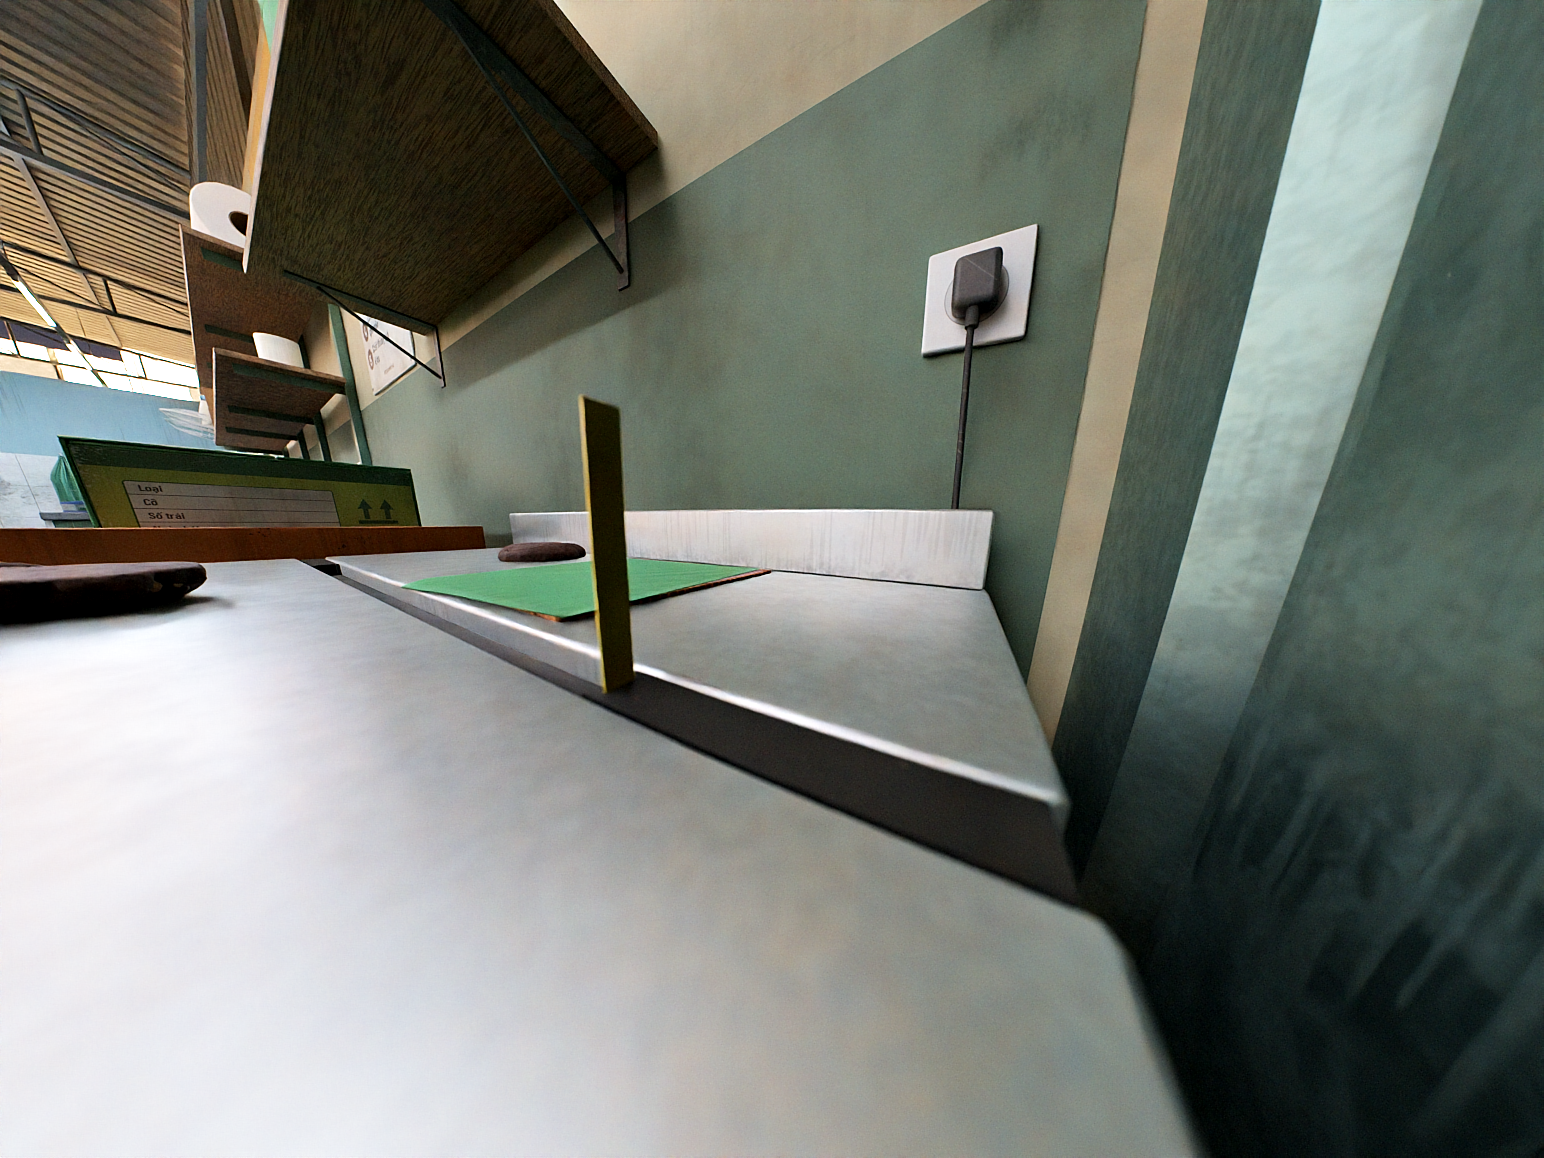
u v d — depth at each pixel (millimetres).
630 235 453
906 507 349
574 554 474
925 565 305
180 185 3074
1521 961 56
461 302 701
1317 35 121
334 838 53
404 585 267
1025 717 94
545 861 51
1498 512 67
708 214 392
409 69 324
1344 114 119
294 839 52
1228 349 155
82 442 346
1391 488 87
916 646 151
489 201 473
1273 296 139
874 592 273
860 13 284
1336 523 100
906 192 294
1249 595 153
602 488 98
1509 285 69
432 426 903
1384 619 85
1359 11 114
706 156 380
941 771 76
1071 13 224
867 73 290
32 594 150
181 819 54
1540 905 55
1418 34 105
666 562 418
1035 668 320
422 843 53
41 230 3586
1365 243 119
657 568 363
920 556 306
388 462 1156
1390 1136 68
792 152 333
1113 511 262
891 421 340
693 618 190
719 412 438
